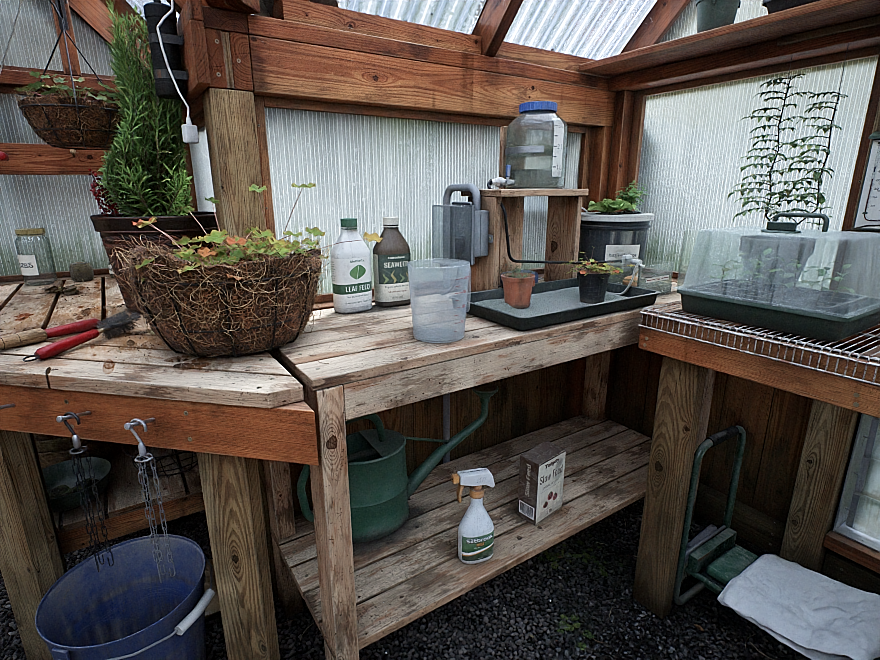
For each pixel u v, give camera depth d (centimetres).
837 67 118.8
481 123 142.0
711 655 116.0
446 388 90.7
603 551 149.6
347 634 90.4
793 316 89.3
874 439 122.9
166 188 117.9
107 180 108.1
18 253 150.5
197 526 162.5
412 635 122.1
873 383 78.2
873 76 113.6
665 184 159.4
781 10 107.0
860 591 112.8
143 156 109.2
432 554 115.0
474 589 136.3
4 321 110.4
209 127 103.9
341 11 110.6
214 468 82.4
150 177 112.6
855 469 128.4
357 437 128.1
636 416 184.7
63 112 122.0
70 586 98.1
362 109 122.1
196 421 75.3
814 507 131.2
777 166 132.4
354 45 112.6
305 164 119.3
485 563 112.2
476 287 135.2
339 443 80.4
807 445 130.4
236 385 73.5
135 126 106.2
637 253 147.0
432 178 139.3
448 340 94.8
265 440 73.6
